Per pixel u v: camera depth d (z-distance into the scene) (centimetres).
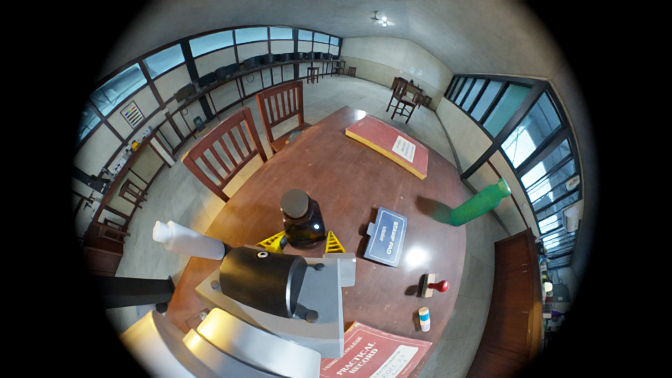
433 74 288.3
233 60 127.0
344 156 37.1
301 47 251.9
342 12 106.6
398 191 32.6
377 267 21.6
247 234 21.7
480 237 98.5
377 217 26.2
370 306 16.7
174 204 70.4
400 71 367.0
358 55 392.8
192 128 140.3
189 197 83.3
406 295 17.8
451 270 20.1
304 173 32.0
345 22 165.3
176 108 74.2
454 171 44.3
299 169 32.6
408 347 8.2
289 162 33.5
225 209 23.3
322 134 42.0
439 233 26.6
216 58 86.5
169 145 91.2
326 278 5.5
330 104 224.1
